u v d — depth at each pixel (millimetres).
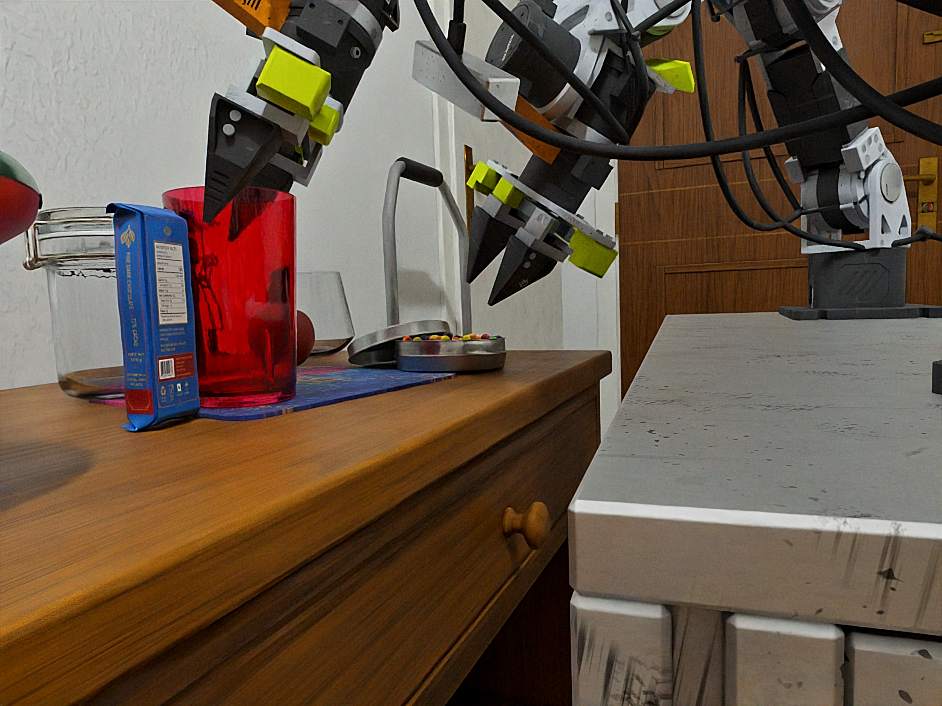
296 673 215
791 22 554
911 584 87
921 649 89
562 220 507
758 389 205
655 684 99
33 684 128
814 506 95
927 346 319
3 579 146
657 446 135
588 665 102
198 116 728
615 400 2089
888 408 166
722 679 103
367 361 611
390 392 421
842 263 627
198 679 178
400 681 279
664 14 429
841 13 1733
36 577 147
